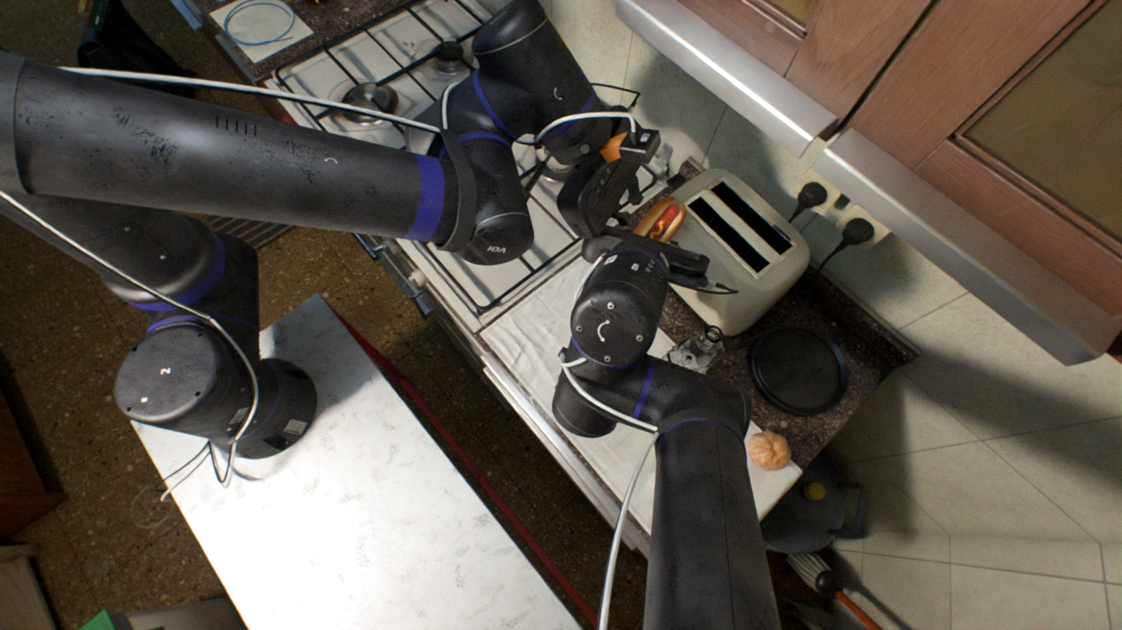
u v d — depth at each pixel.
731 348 0.952
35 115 0.344
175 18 2.546
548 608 0.866
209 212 0.440
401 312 1.927
